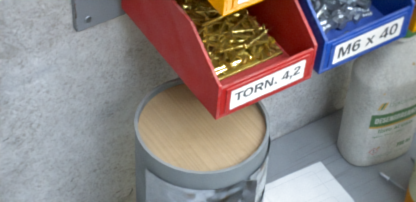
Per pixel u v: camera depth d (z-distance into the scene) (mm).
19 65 925
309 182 1198
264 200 1176
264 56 882
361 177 1208
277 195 1182
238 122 931
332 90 1256
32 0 883
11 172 1015
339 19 911
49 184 1061
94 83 998
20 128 980
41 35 916
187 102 947
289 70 845
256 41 888
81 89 993
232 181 895
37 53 928
